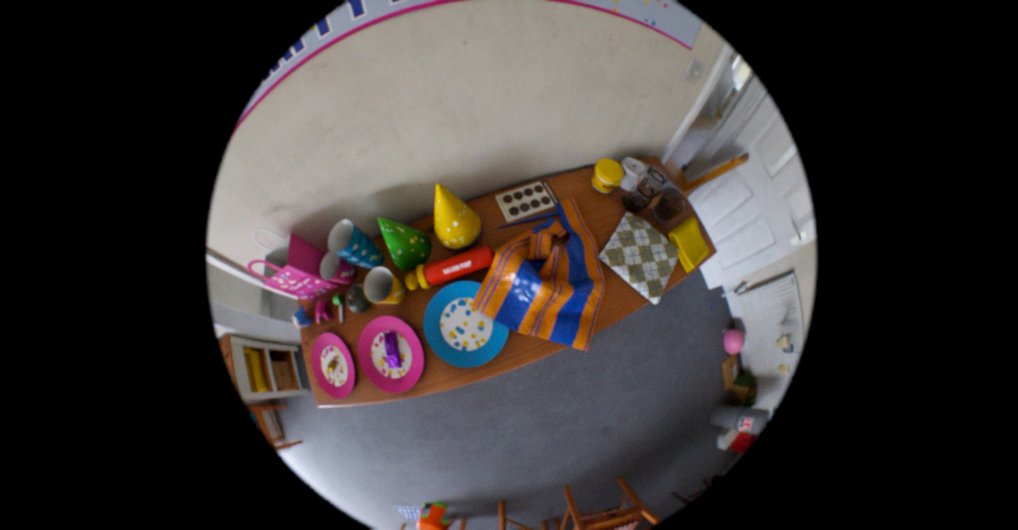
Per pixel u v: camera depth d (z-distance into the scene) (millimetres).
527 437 990
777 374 509
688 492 549
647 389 1063
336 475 674
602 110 408
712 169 945
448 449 944
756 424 369
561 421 1024
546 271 446
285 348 947
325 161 266
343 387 364
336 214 391
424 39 170
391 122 278
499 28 188
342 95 185
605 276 473
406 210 504
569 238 482
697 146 1942
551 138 460
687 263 473
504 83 292
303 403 918
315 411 916
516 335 430
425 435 972
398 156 351
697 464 702
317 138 219
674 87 342
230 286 650
